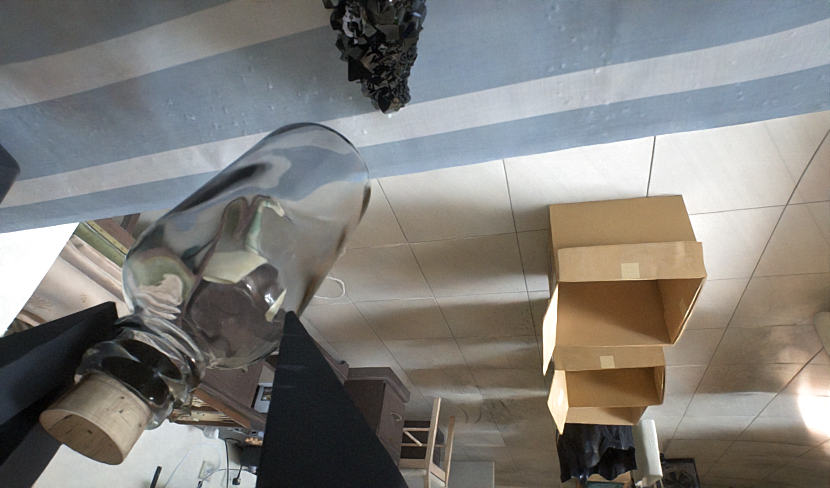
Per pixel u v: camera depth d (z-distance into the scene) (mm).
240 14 157
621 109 172
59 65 182
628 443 2659
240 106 189
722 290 1791
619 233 1379
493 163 1391
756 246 1565
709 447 3385
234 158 213
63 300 1066
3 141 220
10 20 170
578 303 1729
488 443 3878
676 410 2850
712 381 2463
